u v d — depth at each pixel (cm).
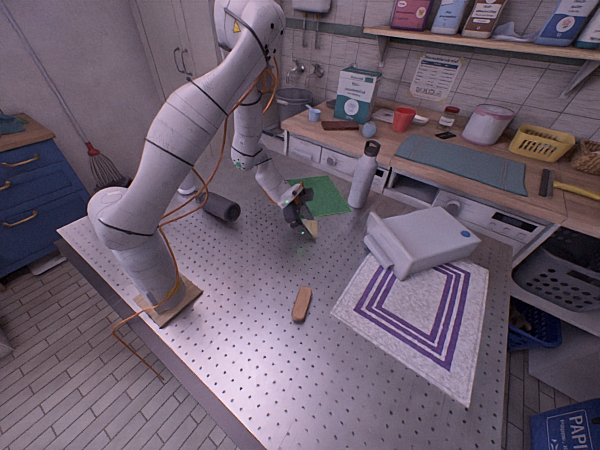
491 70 121.7
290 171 117.3
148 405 113.0
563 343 119.4
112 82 177.3
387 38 137.8
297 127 128.9
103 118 182.1
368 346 60.2
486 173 102.0
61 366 122.8
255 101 54.5
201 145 43.9
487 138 120.1
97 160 173.0
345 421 49.5
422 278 75.2
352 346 60.1
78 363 124.1
